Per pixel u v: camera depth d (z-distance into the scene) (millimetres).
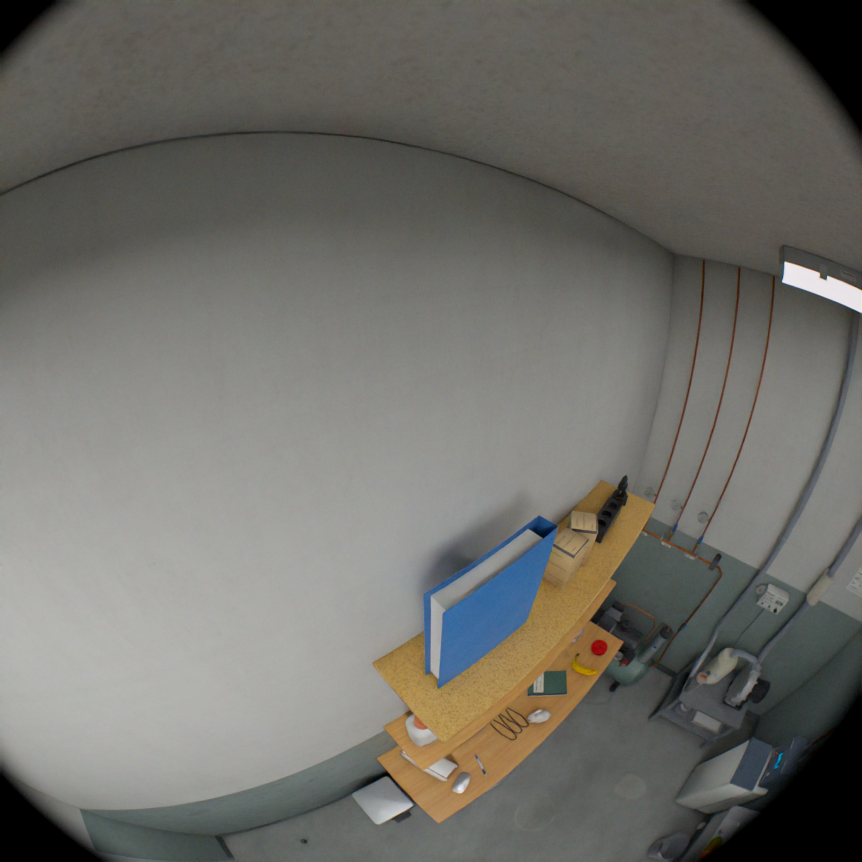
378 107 213
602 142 242
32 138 64
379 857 658
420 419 454
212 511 316
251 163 233
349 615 497
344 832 837
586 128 218
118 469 243
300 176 265
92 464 224
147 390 246
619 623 1647
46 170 111
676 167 240
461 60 138
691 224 502
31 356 163
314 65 135
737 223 353
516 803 966
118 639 260
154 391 251
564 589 715
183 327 252
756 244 434
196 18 55
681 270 1167
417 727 657
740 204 258
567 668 1272
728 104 78
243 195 242
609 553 791
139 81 85
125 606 265
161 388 254
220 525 325
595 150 270
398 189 329
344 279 331
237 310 278
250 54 105
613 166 308
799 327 704
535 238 491
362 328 362
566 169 364
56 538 203
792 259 316
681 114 127
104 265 189
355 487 423
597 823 618
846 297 209
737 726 597
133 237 197
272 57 115
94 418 218
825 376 618
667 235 733
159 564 287
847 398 508
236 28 76
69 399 198
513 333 521
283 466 354
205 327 265
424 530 536
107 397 223
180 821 383
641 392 1172
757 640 905
